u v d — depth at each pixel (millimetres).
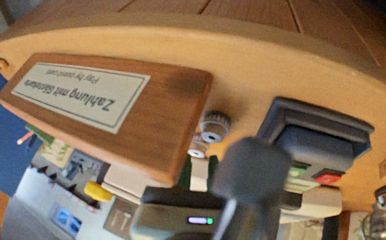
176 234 98
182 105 130
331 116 130
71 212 2463
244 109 180
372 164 170
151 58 162
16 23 425
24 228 1629
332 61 104
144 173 110
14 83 173
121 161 110
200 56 143
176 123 122
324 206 240
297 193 213
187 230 101
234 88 161
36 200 2531
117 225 2355
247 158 57
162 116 126
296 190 204
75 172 2485
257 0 258
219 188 59
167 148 112
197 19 138
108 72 158
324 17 233
